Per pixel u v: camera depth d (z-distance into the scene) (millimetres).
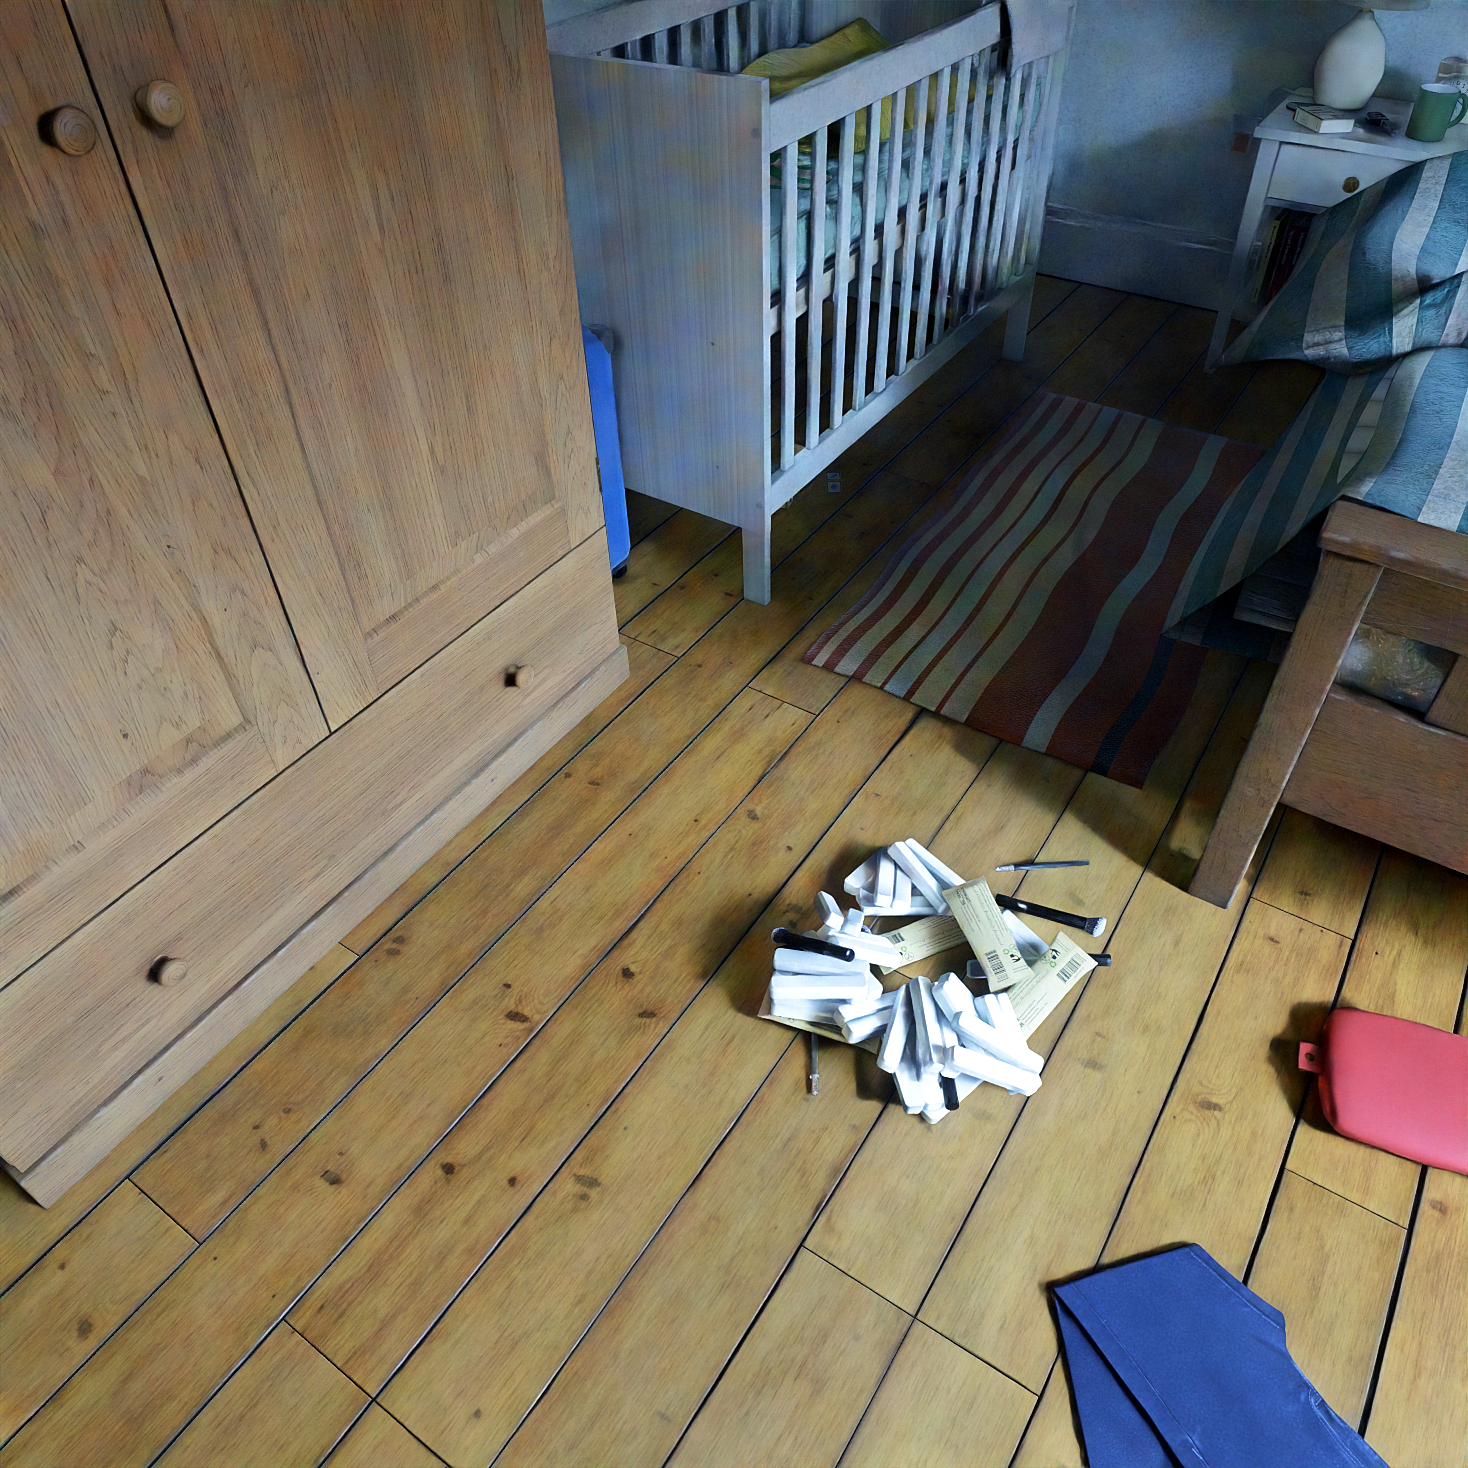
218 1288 1229
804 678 1960
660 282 1798
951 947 1526
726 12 2357
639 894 1622
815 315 1871
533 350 1479
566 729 1866
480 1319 1200
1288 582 1473
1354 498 1269
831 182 1927
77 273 949
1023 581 2144
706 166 1622
